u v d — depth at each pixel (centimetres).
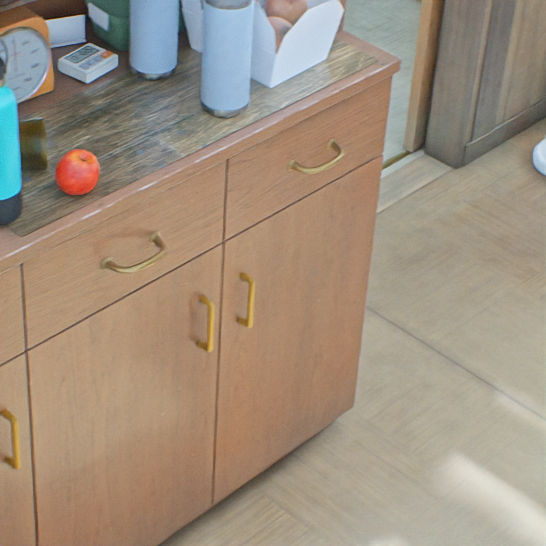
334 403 306.6
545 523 299.2
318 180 263.2
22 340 223.6
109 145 234.9
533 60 405.5
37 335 225.6
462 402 326.7
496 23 380.6
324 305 285.0
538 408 326.5
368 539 293.1
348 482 305.3
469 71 383.1
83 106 243.8
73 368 236.0
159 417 260.7
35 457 239.5
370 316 349.0
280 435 295.9
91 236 224.2
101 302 233.4
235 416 279.7
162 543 289.4
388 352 338.9
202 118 242.9
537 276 365.0
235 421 280.5
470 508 301.4
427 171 399.1
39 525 249.1
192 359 259.9
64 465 246.4
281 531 293.6
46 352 229.1
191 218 240.6
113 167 230.0
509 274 365.0
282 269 268.0
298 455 310.7
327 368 297.5
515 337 345.7
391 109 424.6
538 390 331.3
